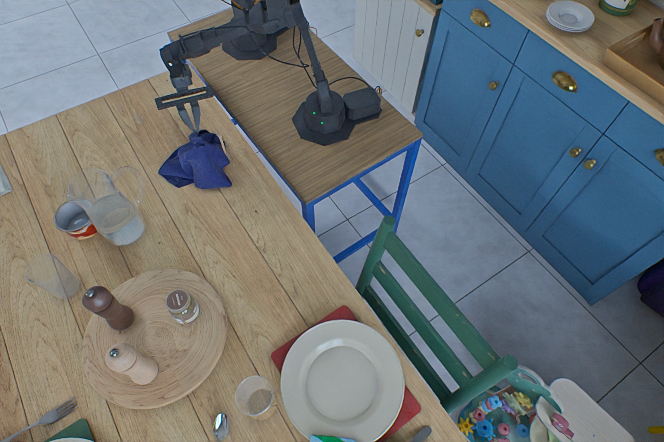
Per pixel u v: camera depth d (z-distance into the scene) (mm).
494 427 1597
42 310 1046
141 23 2816
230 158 1290
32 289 1073
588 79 1368
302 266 1116
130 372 848
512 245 2021
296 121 1448
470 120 1932
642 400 1681
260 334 1024
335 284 1092
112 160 1283
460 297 1885
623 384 1710
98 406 939
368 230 2050
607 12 1452
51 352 996
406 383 973
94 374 938
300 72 1584
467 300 1878
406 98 2323
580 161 1539
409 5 1957
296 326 1035
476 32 1655
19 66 2589
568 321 1837
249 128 1441
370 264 1138
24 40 2710
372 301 1236
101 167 1269
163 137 1331
